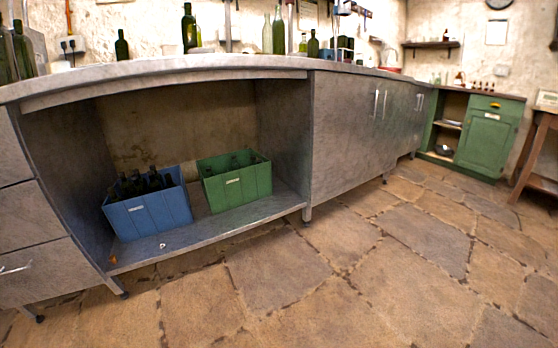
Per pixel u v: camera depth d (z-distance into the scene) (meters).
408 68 2.123
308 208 1.019
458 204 1.166
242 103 1.242
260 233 1.035
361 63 0.848
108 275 0.514
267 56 0.551
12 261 0.273
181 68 0.433
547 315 0.351
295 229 1.067
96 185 0.635
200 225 0.804
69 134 0.487
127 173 0.963
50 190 0.349
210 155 1.244
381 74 0.893
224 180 0.847
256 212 0.904
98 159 0.699
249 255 0.885
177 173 0.943
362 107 0.929
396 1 1.702
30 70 0.373
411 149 1.749
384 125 1.111
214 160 1.049
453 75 1.678
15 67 0.330
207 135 1.185
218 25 0.963
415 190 1.394
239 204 0.941
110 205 0.580
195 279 0.733
